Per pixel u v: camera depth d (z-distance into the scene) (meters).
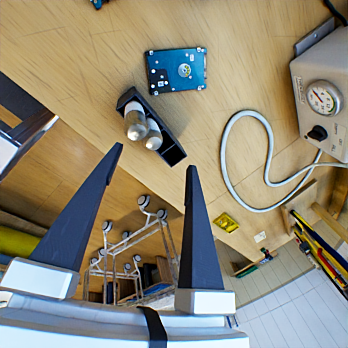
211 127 0.338
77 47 0.197
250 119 0.348
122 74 0.237
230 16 0.217
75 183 1.317
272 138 0.384
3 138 0.284
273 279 1.672
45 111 0.453
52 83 0.215
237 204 0.535
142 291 1.987
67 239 0.066
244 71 0.278
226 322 1.371
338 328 1.138
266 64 0.278
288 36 0.252
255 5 0.213
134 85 0.252
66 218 0.071
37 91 0.214
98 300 2.817
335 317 1.189
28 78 0.201
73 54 0.201
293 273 1.587
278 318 1.434
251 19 0.225
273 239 0.885
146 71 0.243
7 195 1.192
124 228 1.834
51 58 0.195
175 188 0.417
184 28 0.216
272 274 1.708
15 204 1.266
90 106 0.252
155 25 0.205
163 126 0.243
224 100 0.307
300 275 1.537
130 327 0.053
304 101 0.303
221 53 0.250
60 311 0.051
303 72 0.256
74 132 1.068
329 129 0.288
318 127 0.307
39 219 1.442
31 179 1.175
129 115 0.168
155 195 1.638
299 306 1.391
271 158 0.446
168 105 0.288
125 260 2.307
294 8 0.224
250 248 0.854
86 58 0.209
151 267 2.523
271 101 0.331
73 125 0.262
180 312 0.073
